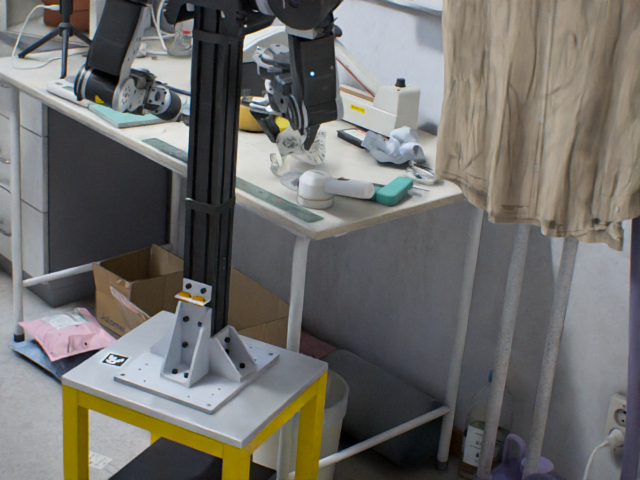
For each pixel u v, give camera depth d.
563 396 2.516
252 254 3.233
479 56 1.986
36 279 3.088
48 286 3.280
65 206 3.217
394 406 2.914
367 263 2.893
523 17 1.889
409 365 2.856
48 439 2.705
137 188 3.367
